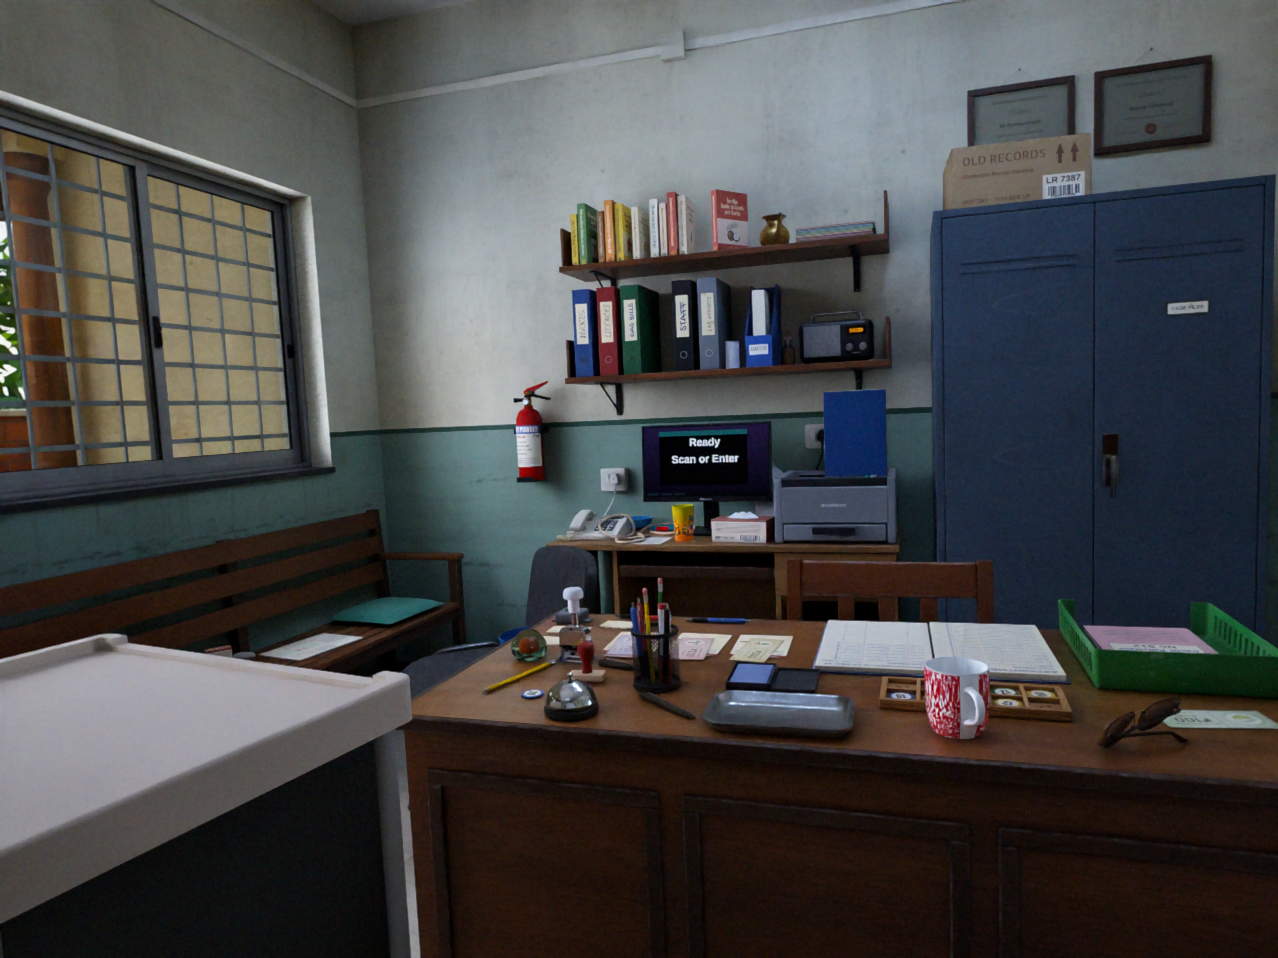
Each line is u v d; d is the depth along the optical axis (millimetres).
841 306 3150
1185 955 1038
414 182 3636
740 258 3047
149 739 922
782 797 1174
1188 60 2725
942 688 1128
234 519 2987
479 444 3666
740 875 1205
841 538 2798
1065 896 1074
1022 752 1083
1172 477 2470
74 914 722
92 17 2493
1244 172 2728
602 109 3352
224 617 2837
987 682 1128
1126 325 2467
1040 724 1172
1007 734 1142
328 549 3364
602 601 3563
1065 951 1080
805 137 3129
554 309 3498
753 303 3008
